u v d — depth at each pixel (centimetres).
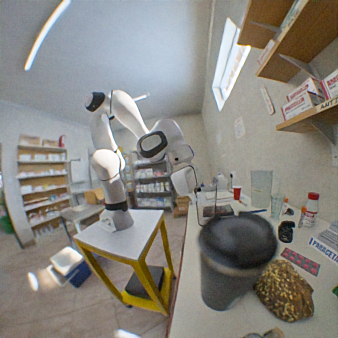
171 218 216.8
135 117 35.7
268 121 37.7
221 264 5.1
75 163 174.9
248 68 32.4
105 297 38.3
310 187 17.7
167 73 113.2
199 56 77.9
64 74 49.6
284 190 33.3
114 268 75.8
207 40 49.7
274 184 41.7
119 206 40.2
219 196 83.8
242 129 71.8
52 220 109.0
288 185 30.4
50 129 109.9
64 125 143.9
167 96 181.2
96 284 48.4
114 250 25.2
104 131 37.2
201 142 266.8
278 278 5.7
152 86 142.3
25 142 55.7
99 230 36.7
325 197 11.0
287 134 26.9
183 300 9.1
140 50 62.8
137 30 35.6
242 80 44.6
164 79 127.3
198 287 11.4
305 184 20.2
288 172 30.2
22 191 54.3
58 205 131.4
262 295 5.3
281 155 34.0
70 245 92.4
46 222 94.7
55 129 122.2
